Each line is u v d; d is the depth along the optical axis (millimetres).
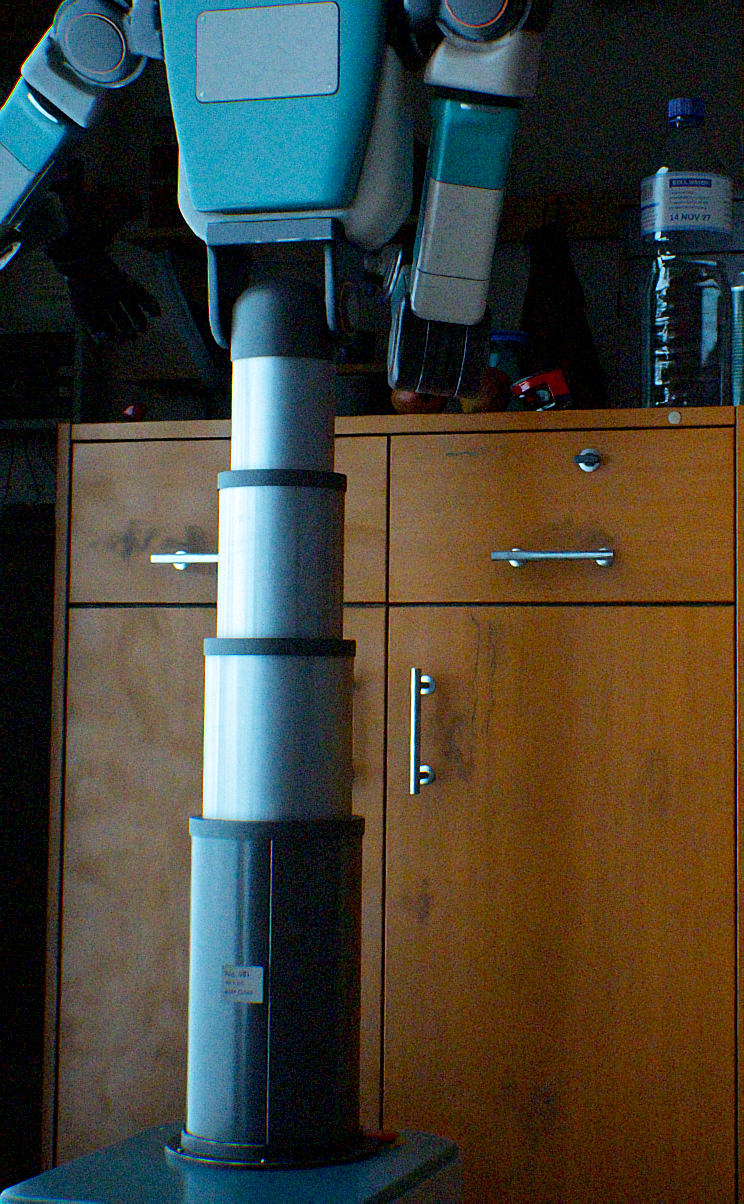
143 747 2612
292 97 2195
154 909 2592
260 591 2157
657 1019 2423
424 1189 2089
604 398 4991
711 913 2416
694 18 5048
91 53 2302
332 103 2184
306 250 2237
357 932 2169
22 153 2407
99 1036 2597
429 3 2196
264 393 2184
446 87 2224
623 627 2469
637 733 2455
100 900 2611
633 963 2435
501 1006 2471
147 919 2593
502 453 2523
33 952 3344
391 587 2546
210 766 2164
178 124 2228
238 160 2205
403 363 2281
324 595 2175
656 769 2446
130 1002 2590
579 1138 2435
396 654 2537
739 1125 2389
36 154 2400
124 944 2598
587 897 2455
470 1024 2479
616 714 2463
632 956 2436
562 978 2455
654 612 2461
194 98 2223
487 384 2593
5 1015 3318
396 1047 2499
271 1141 2092
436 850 2506
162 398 5326
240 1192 1986
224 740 2150
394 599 2543
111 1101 2586
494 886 2484
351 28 2184
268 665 2140
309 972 2115
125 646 2629
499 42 2198
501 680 2501
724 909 2413
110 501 2649
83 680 2640
